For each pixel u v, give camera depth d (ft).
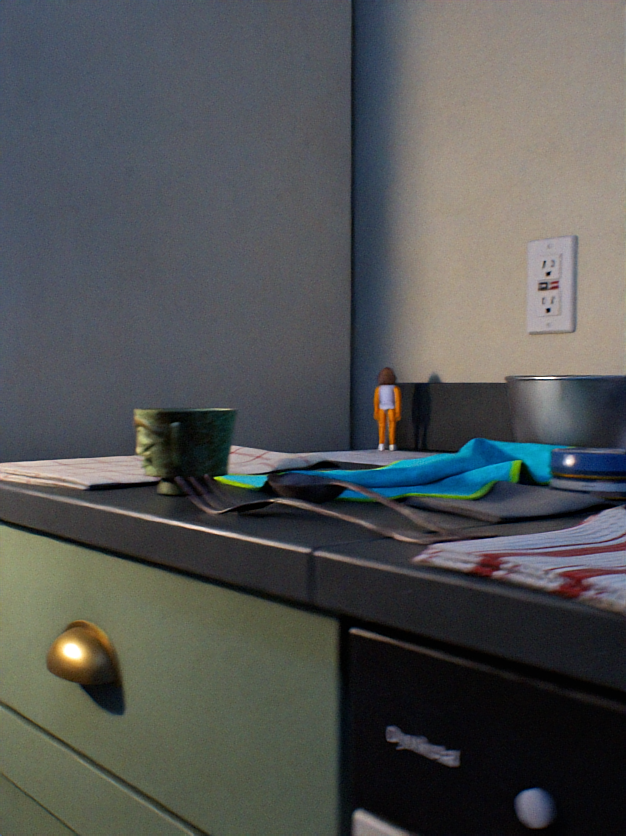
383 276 4.635
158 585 2.264
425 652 1.602
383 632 1.692
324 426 4.544
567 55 3.814
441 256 4.346
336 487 2.239
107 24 3.811
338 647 1.777
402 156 4.523
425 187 4.414
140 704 2.339
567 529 1.732
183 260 4.051
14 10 3.580
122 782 2.452
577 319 3.800
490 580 1.432
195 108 4.068
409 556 1.632
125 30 3.860
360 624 1.743
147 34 3.920
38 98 3.645
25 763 2.875
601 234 3.710
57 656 2.494
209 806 2.113
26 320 3.639
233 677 2.034
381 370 4.251
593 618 1.276
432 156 4.377
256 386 4.298
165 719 2.250
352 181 4.793
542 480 2.884
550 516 2.110
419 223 4.447
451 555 1.521
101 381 3.835
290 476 2.457
